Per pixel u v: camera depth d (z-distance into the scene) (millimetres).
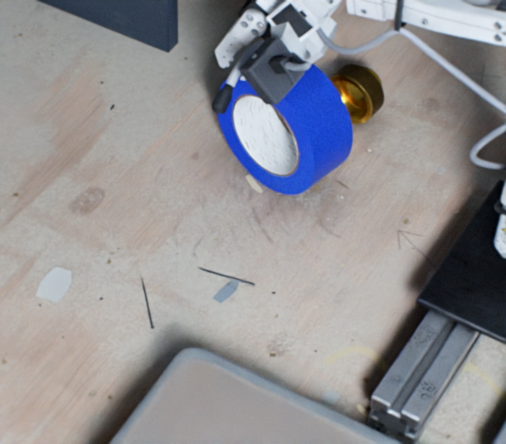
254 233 1141
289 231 1143
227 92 1063
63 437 994
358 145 1219
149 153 1204
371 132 1232
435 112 1253
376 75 1226
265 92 953
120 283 1098
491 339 1069
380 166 1201
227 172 1190
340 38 1324
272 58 949
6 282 1095
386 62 1301
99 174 1184
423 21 919
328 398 1024
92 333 1062
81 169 1188
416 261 1124
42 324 1067
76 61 1288
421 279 1111
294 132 1102
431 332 1021
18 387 1024
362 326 1075
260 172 1173
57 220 1144
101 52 1298
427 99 1265
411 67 1297
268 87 953
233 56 1071
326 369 1044
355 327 1074
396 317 1082
